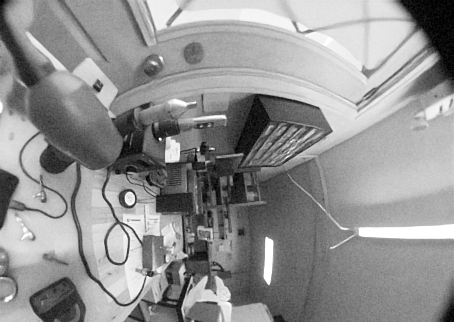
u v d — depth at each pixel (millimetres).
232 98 318
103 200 177
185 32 96
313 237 811
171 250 357
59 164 61
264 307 615
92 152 61
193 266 2618
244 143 534
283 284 1179
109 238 177
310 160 817
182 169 491
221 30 91
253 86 245
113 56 107
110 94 99
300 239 1030
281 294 1144
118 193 226
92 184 149
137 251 262
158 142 208
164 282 667
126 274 193
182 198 412
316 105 234
